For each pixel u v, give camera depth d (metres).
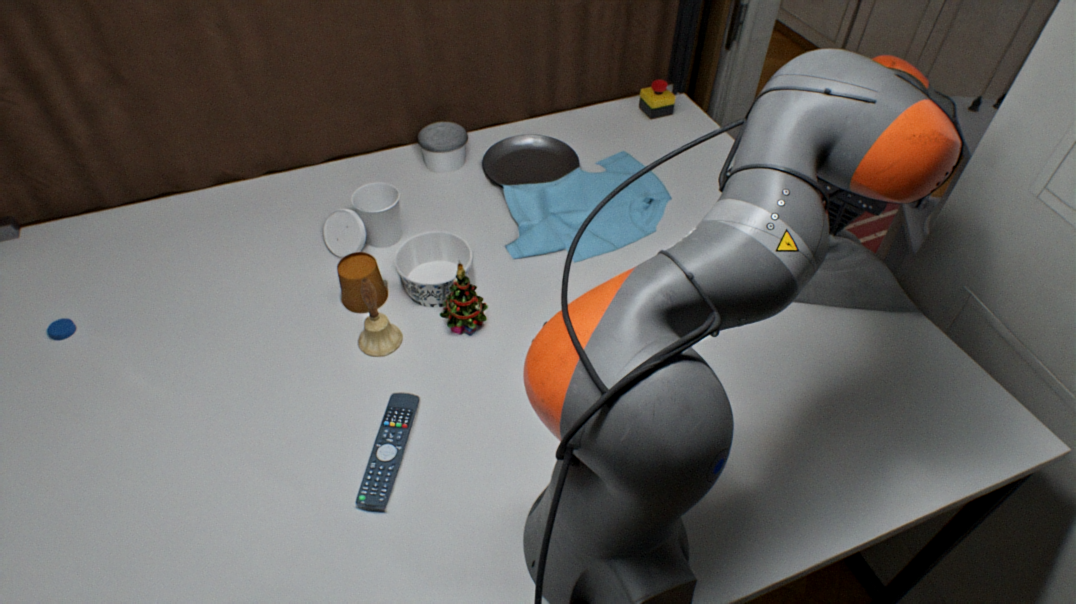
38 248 1.442
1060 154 1.146
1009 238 1.271
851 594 1.849
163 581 0.967
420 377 1.215
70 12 1.269
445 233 1.366
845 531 1.023
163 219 1.510
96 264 1.410
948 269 1.425
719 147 1.714
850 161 0.765
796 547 1.006
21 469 1.087
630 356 0.681
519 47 1.652
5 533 1.015
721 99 2.144
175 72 1.404
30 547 1.001
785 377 1.220
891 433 1.141
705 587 0.965
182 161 1.526
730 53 2.036
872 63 0.771
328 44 1.482
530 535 0.975
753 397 1.189
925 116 0.737
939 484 1.078
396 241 1.456
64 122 1.383
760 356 1.252
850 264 1.393
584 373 0.689
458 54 1.606
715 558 0.993
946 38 3.125
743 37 1.994
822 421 1.156
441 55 1.605
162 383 1.203
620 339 0.695
